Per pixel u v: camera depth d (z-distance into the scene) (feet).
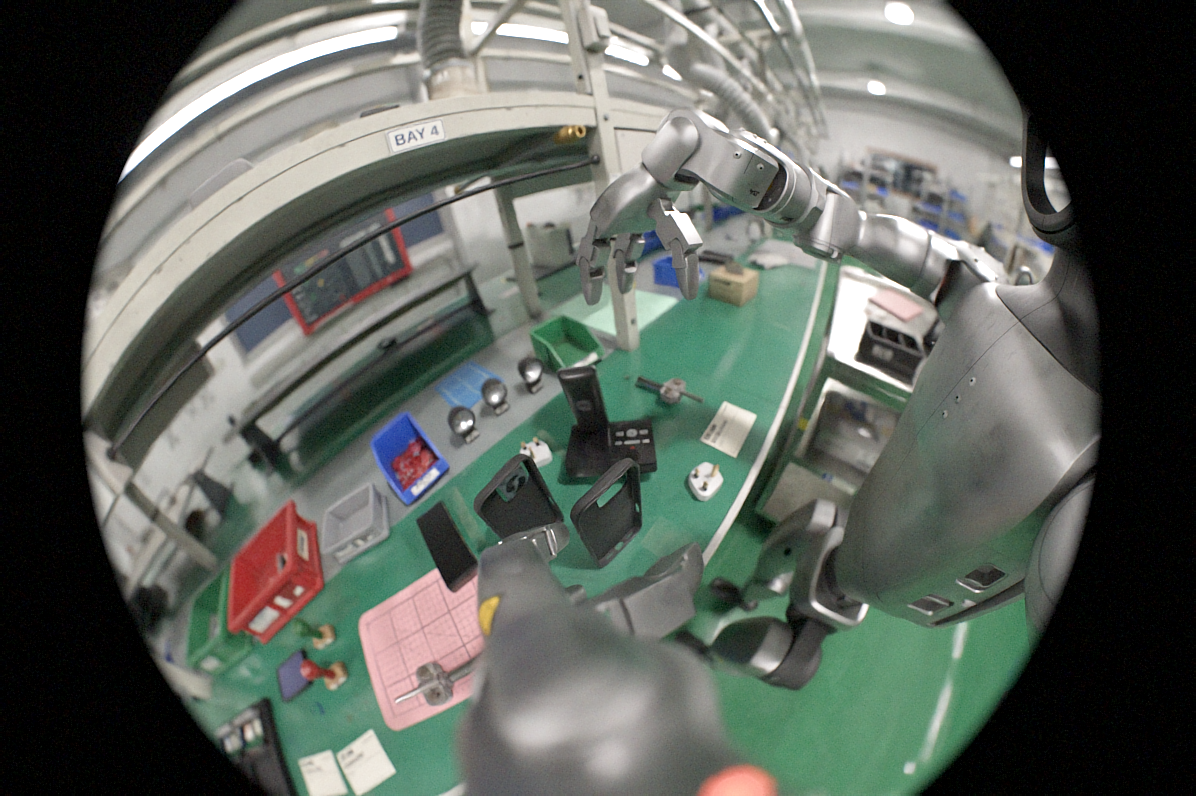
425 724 0.491
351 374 2.951
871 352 1.480
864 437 1.756
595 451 1.284
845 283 2.549
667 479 1.254
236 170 0.272
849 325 1.888
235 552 0.945
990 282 0.225
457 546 1.066
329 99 3.280
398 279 7.168
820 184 0.510
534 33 1.993
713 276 2.445
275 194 0.404
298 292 4.968
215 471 3.597
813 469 2.046
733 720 1.471
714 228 5.230
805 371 5.154
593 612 0.229
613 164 1.339
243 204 0.327
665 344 2.099
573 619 0.203
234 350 3.881
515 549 0.402
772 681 0.686
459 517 1.256
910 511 0.343
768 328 2.043
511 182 1.053
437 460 1.517
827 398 2.210
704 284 2.881
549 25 1.982
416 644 0.752
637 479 0.846
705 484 1.083
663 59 3.417
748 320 2.180
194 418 2.913
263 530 0.897
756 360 1.771
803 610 0.777
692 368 1.829
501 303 3.483
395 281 7.119
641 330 2.315
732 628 1.122
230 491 1.501
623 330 2.015
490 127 0.837
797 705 1.336
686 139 0.514
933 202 8.306
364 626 0.778
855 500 0.739
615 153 1.315
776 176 0.529
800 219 0.578
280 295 0.557
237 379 4.111
